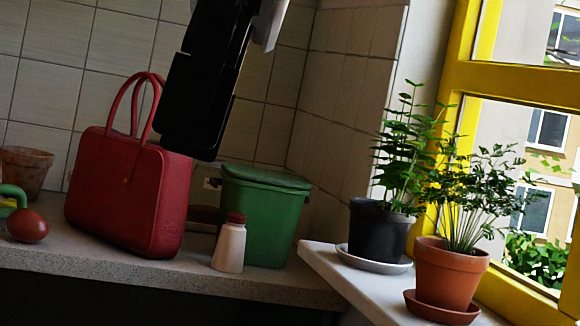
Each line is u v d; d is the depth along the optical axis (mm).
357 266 1533
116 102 1814
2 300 2181
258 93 2275
